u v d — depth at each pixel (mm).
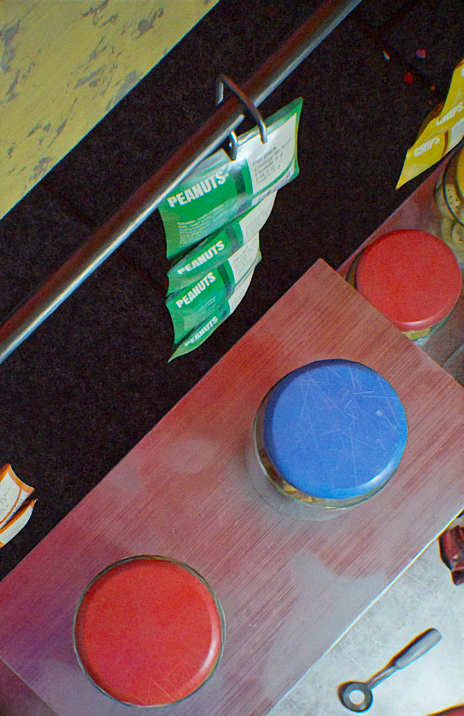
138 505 1161
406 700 1483
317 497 994
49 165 449
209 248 684
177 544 1157
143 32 425
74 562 1155
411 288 1362
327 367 995
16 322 513
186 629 969
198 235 640
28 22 352
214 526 1159
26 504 833
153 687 964
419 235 1369
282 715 1481
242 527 1159
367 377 994
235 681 1141
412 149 1131
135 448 1168
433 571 1502
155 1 413
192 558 1155
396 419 990
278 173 628
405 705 1482
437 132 1091
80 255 517
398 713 1481
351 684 1473
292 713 1481
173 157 523
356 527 1159
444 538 1497
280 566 1154
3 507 774
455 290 1363
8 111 385
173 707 1138
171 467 1166
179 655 967
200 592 973
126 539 1157
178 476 1165
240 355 1179
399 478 1164
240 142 592
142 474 1165
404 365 1178
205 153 526
